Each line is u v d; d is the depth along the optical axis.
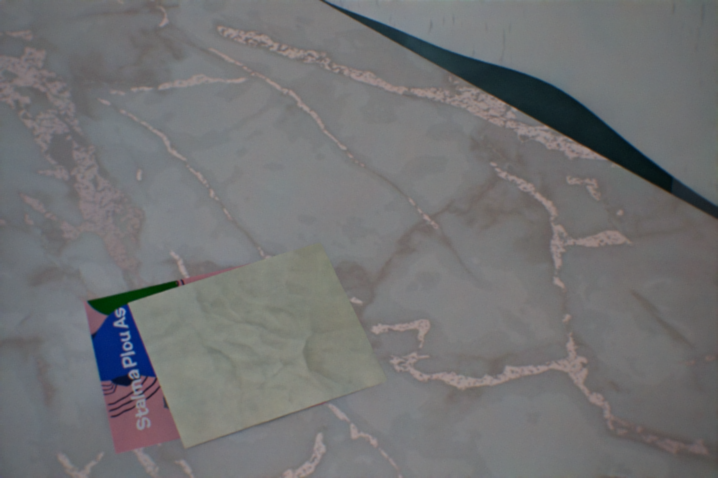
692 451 0.952
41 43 1.156
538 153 1.080
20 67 1.145
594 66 1.070
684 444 0.955
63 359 1.009
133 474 0.962
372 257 1.040
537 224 1.048
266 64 1.135
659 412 0.967
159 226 1.062
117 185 1.083
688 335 0.996
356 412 0.978
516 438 0.963
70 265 1.048
